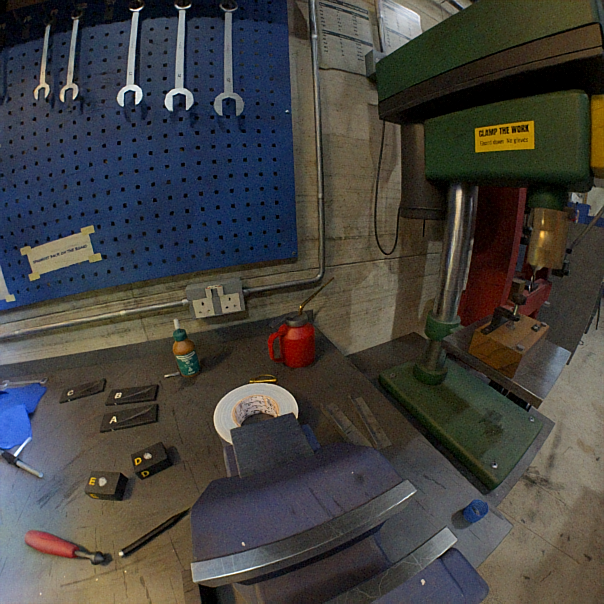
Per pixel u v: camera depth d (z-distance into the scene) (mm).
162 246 528
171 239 512
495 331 375
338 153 615
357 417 396
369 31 489
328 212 667
